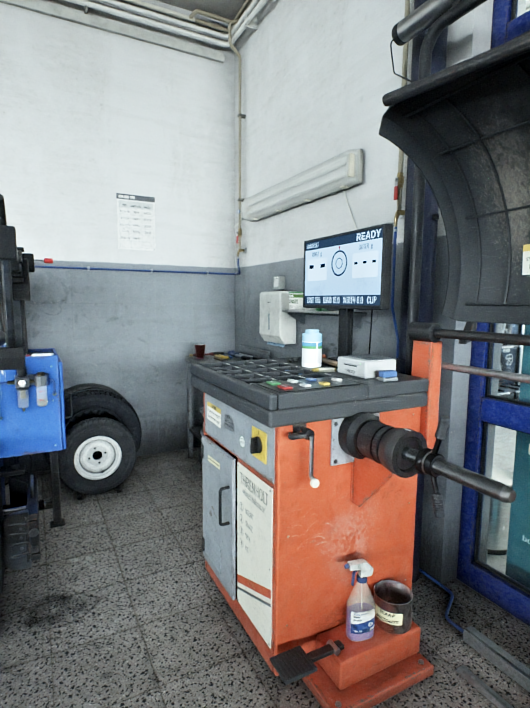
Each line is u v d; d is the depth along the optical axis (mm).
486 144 1208
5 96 2834
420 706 1345
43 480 3011
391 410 1475
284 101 2868
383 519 1552
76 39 2982
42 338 3086
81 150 3070
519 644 1593
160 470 3204
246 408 1391
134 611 1748
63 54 2957
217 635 1625
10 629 1648
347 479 1454
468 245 1433
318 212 2594
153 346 3453
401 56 1972
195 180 3462
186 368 3598
